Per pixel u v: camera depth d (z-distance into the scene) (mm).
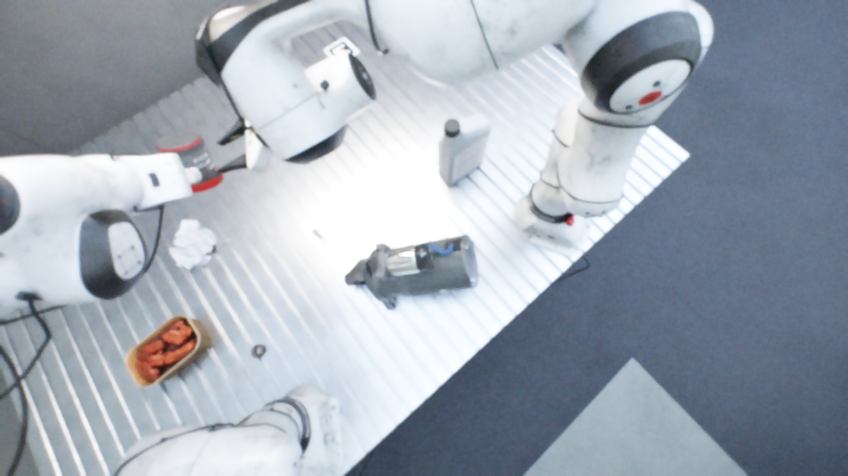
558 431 1581
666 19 275
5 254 331
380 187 997
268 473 445
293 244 942
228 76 351
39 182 328
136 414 808
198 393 821
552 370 1668
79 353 857
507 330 1733
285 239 953
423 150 1050
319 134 400
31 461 1132
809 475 1512
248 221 967
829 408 1597
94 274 369
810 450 1543
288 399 703
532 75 1125
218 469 441
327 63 438
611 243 1877
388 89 1114
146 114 1108
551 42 347
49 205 333
